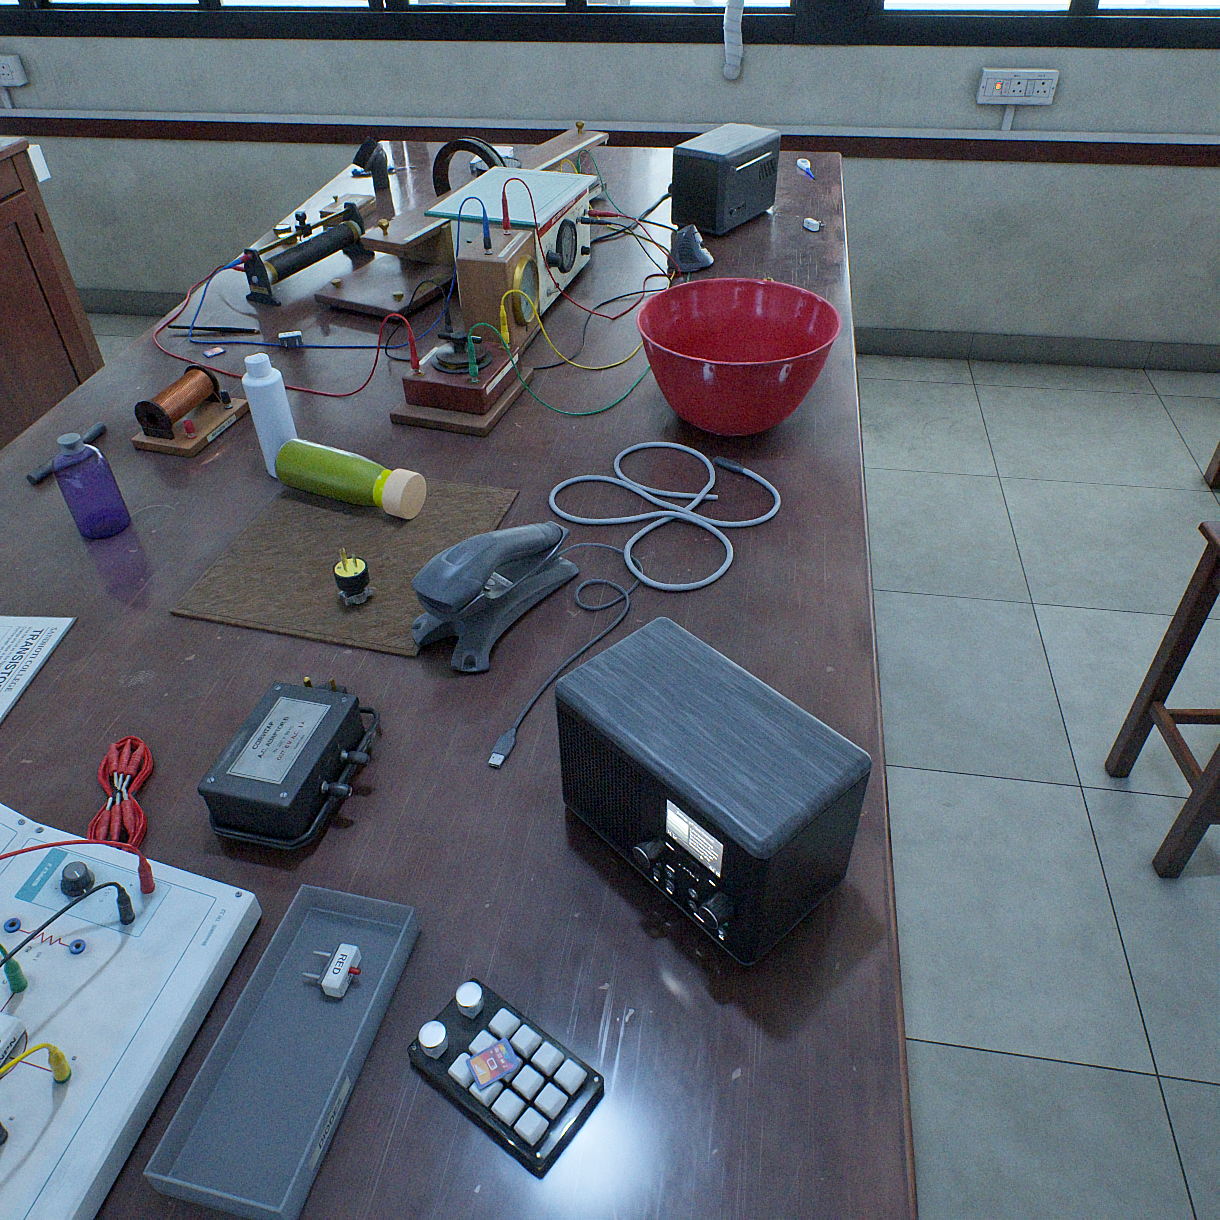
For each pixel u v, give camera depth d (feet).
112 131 11.491
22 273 9.119
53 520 4.168
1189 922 5.827
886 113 10.072
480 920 2.646
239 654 3.490
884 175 10.453
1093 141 9.880
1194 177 9.983
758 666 3.390
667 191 7.426
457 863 2.789
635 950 2.569
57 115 11.463
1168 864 5.969
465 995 2.358
